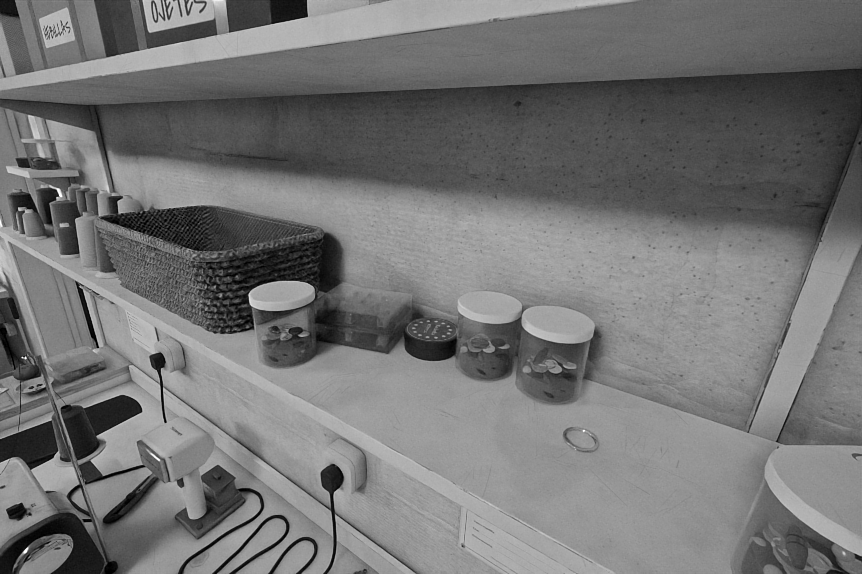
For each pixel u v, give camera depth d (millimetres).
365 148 585
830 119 314
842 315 340
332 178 640
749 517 300
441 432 376
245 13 332
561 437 375
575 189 434
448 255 553
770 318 368
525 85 436
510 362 501
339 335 541
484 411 407
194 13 366
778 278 357
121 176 1096
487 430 381
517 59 299
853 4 167
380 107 551
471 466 337
